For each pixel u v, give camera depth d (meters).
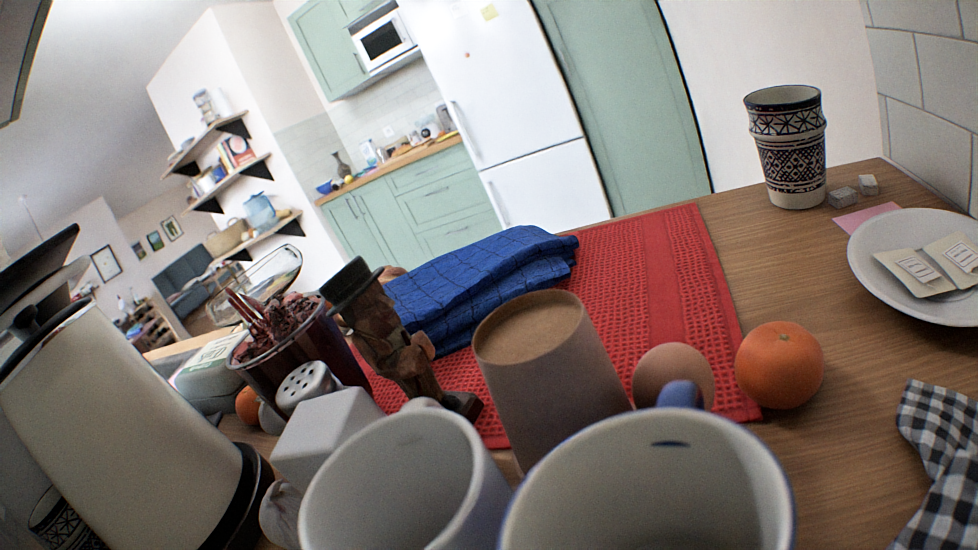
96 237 4.127
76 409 0.184
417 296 0.432
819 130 0.275
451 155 2.295
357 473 0.173
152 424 0.231
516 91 1.915
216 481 0.260
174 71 2.346
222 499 0.257
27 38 0.232
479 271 0.422
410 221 2.608
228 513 0.256
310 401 0.214
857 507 0.121
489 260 0.437
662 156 1.959
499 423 0.277
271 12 2.507
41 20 0.230
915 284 0.172
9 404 0.156
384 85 2.725
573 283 0.392
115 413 0.207
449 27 1.810
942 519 0.072
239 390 0.434
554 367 0.177
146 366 0.260
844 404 0.165
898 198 0.260
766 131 0.304
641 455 0.130
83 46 1.367
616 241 0.425
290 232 2.715
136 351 0.261
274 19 2.533
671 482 0.134
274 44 2.524
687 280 0.318
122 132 2.944
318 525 0.144
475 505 0.121
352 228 2.778
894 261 0.195
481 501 0.124
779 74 0.582
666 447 0.125
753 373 0.183
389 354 0.256
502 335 0.214
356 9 2.082
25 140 1.614
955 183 0.200
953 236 0.175
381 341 0.251
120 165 3.760
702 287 0.301
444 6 1.753
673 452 0.125
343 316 0.250
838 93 0.391
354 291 0.235
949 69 0.158
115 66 1.834
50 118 1.689
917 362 0.151
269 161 2.575
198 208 2.753
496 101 1.970
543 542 0.121
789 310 0.240
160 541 0.209
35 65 1.136
